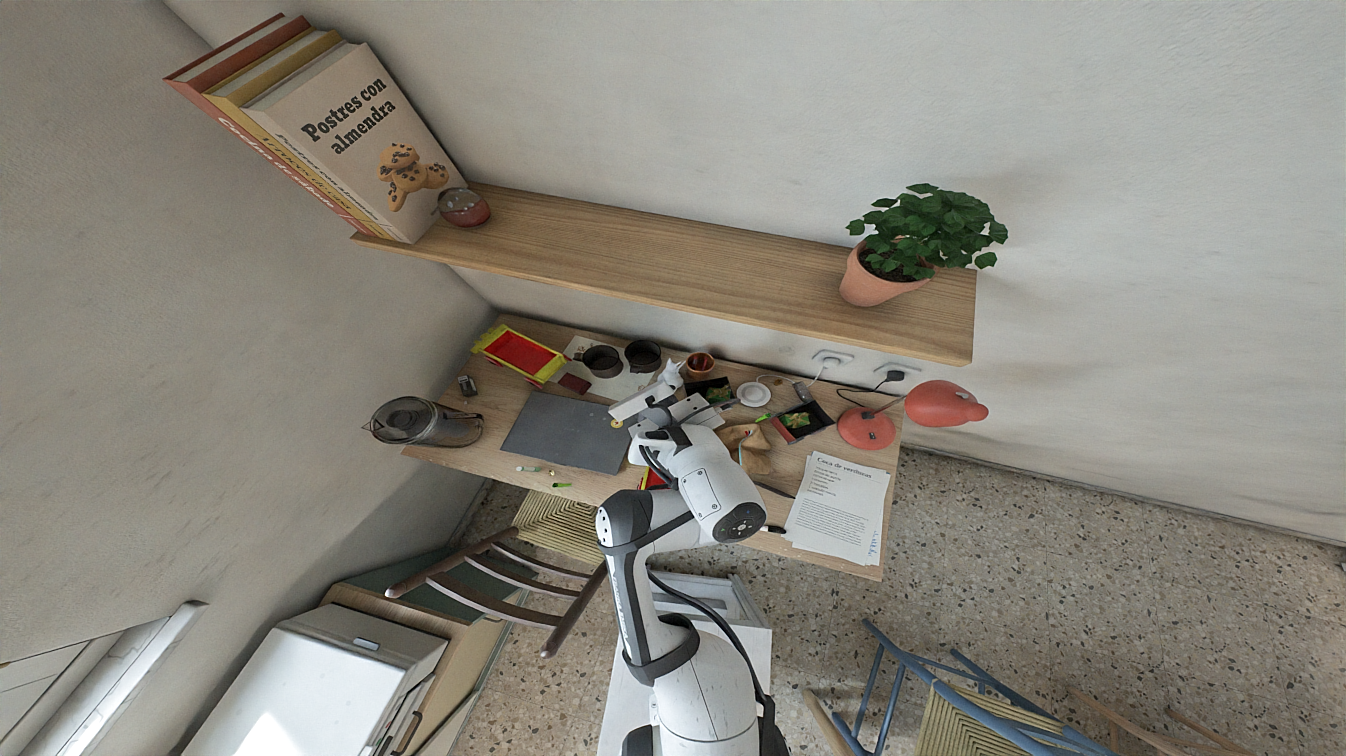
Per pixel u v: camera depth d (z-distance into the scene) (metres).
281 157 0.422
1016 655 1.411
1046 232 0.452
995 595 1.497
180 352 0.563
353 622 0.911
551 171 0.556
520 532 1.213
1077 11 0.268
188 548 0.667
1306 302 0.459
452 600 1.075
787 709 1.344
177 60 0.463
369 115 0.442
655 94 0.403
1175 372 0.666
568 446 1.020
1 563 0.478
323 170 0.427
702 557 1.558
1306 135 0.304
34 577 0.508
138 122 0.453
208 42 0.479
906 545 1.577
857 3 0.293
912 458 1.737
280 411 0.729
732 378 1.134
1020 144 0.363
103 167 0.442
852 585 1.513
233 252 0.578
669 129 0.440
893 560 1.552
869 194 0.460
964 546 1.575
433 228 0.576
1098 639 1.432
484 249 0.557
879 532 0.944
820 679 1.381
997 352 0.747
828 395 1.109
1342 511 1.168
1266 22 0.252
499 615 0.763
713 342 1.069
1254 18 0.252
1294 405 0.676
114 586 0.591
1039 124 0.343
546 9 0.349
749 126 0.412
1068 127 0.339
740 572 1.534
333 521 0.946
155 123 0.465
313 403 0.785
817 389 1.117
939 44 0.305
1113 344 0.632
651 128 0.445
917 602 1.487
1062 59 0.295
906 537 1.590
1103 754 0.874
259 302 0.633
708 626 0.982
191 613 0.682
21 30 0.369
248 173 0.562
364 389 0.889
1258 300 0.473
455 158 0.579
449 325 1.078
